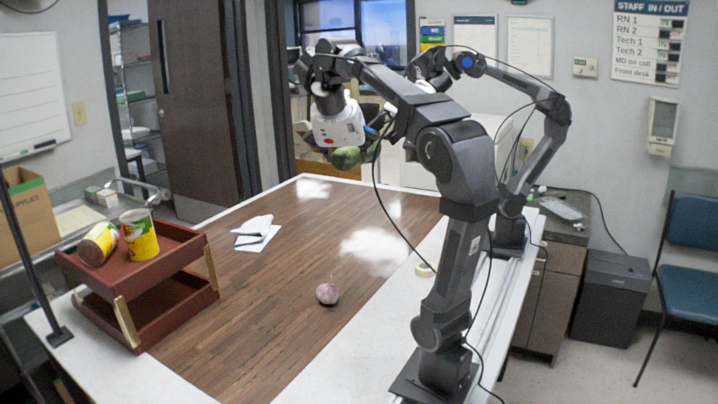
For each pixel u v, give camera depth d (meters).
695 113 1.438
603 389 1.514
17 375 1.460
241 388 0.680
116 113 1.807
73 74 1.562
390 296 0.949
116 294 0.688
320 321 0.868
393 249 1.163
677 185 1.580
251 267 1.095
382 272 1.050
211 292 0.928
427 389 0.633
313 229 1.309
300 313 0.897
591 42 1.603
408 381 0.659
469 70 0.914
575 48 1.654
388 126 0.548
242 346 0.791
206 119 2.887
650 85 1.517
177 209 3.516
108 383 0.660
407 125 0.510
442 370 0.610
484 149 0.492
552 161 1.904
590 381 1.577
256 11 2.506
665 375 1.503
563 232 1.471
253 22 2.524
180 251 0.829
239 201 2.999
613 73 1.589
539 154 0.993
